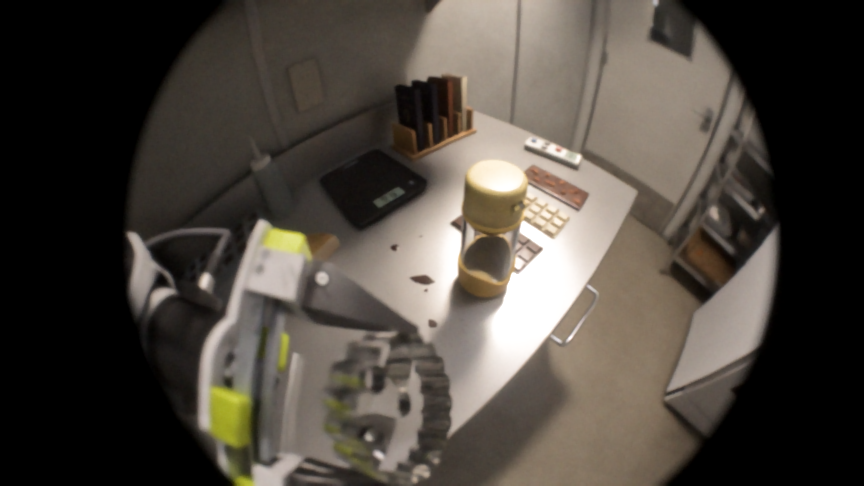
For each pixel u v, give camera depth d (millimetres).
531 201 481
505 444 795
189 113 255
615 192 510
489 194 226
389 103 617
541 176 532
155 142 210
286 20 299
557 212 462
